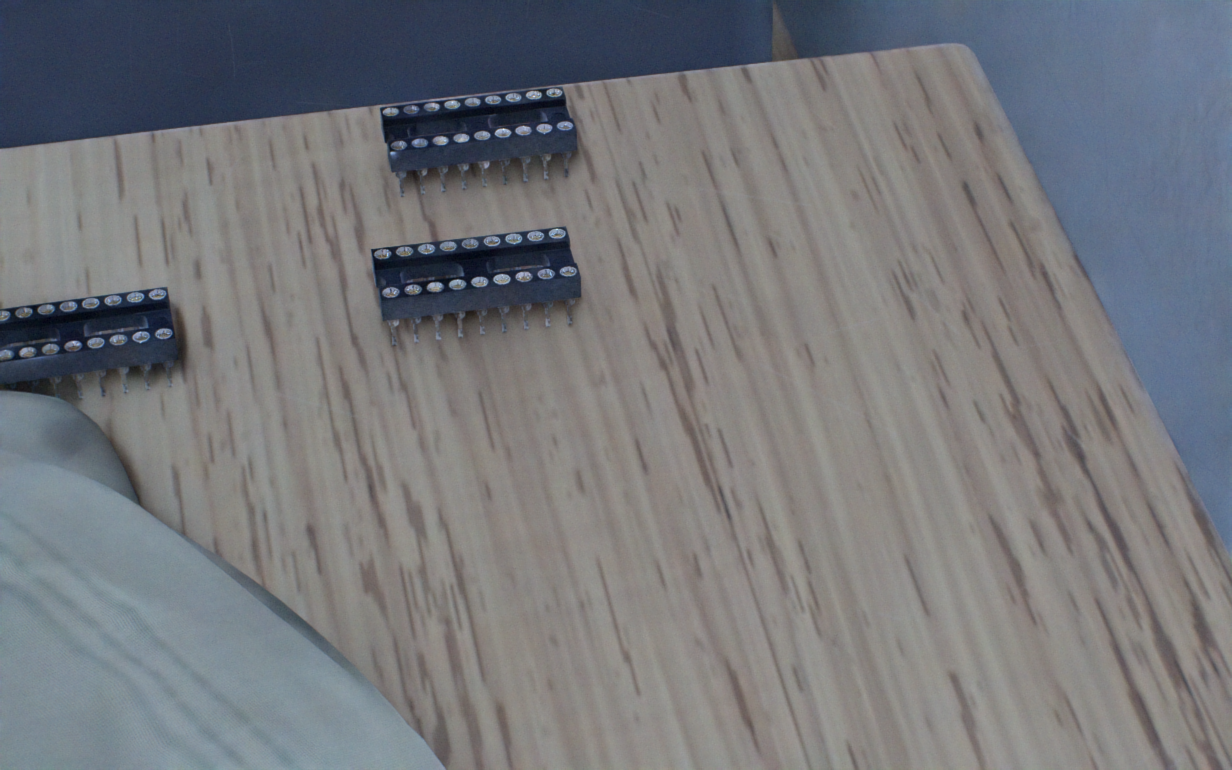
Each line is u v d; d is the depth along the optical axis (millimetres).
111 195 387
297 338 363
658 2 461
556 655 320
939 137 394
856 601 326
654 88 404
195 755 274
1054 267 372
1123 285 436
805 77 405
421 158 381
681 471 343
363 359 360
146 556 296
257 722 280
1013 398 352
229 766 274
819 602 326
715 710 314
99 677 278
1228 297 392
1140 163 421
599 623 324
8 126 454
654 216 381
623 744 310
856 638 322
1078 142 449
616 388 355
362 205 384
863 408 351
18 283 372
